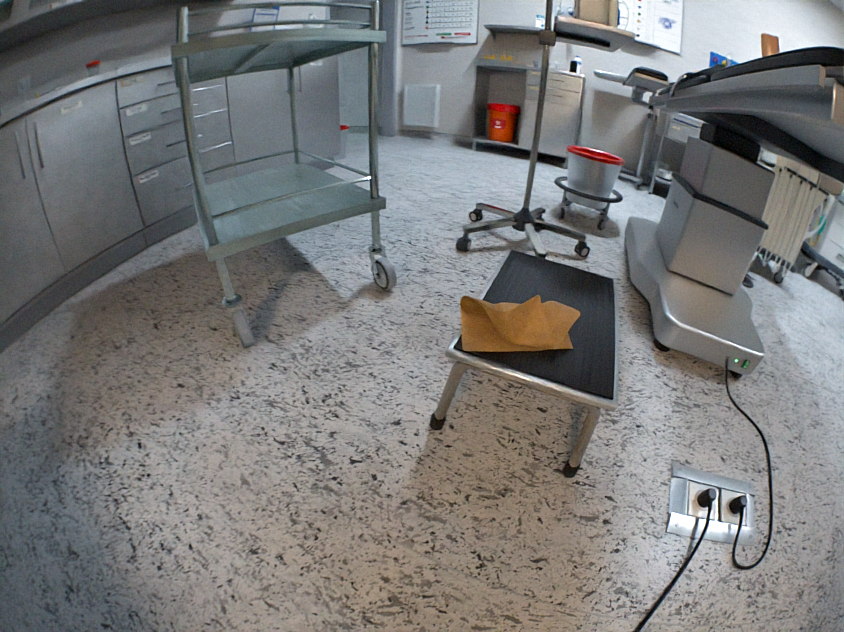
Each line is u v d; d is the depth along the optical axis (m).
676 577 0.323
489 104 2.751
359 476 0.537
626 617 0.293
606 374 0.462
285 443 0.577
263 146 1.639
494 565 0.407
